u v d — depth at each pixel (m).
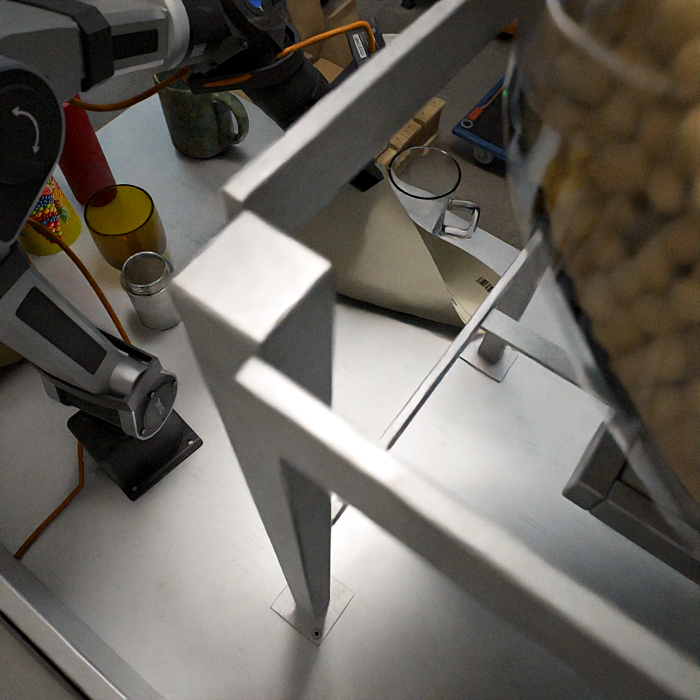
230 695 0.522
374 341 0.698
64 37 0.301
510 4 0.187
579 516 0.606
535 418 0.657
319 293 0.116
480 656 0.542
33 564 0.570
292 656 0.538
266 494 0.212
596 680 0.100
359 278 0.682
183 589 0.563
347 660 0.538
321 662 0.537
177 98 0.740
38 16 0.297
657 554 0.306
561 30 0.108
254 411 0.110
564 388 0.675
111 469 0.559
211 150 0.816
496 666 0.539
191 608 0.555
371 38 0.484
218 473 0.618
